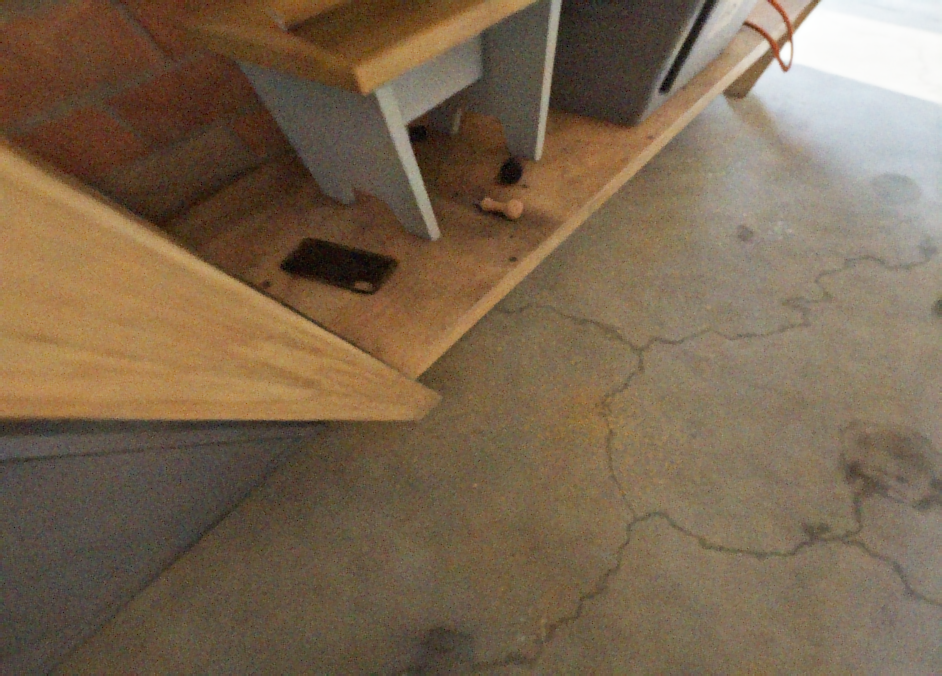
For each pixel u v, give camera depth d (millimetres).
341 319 345
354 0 236
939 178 693
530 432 502
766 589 396
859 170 720
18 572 242
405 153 270
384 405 300
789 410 492
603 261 649
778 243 641
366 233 403
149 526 331
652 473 464
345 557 441
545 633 391
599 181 419
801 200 690
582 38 403
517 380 544
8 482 189
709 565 410
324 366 165
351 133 276
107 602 374
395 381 274
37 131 337
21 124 328
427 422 521
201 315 92
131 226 80
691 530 429
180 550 439
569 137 467
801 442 470
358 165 319
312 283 371
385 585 424
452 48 321
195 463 315
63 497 225
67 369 75
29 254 58
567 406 518
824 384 506
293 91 266
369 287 363
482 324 600
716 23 409
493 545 436
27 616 285
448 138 486
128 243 67
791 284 595
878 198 678
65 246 60
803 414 488
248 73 278
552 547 431
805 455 462
